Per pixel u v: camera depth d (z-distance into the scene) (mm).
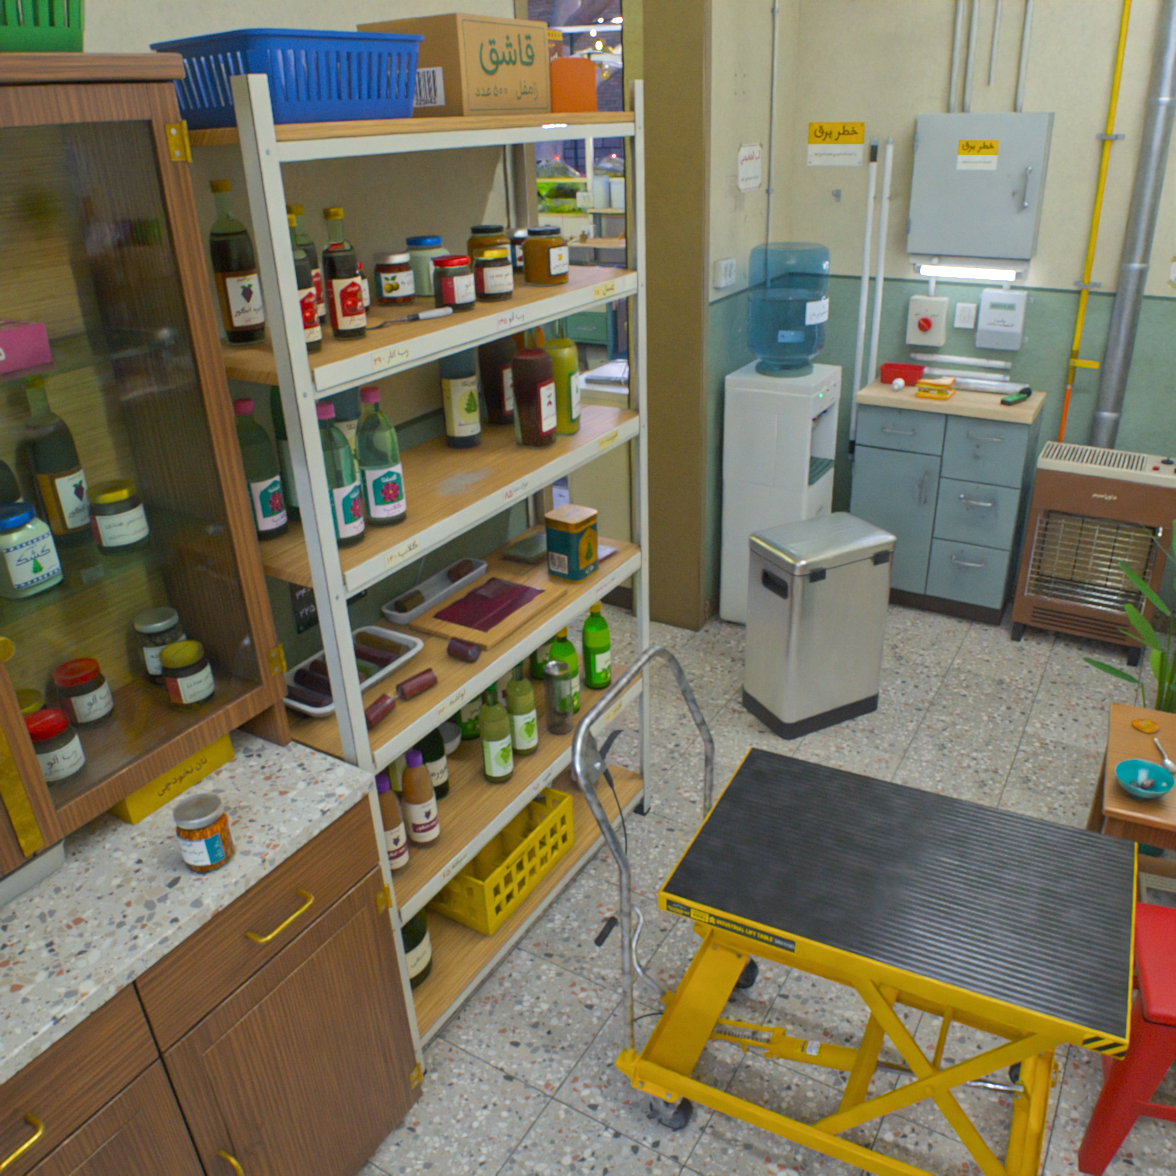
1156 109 2882
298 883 1457
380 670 1907
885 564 2939
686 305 3197
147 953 1220
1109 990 1372
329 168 1745
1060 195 3187
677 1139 1862
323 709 1735
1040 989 1382
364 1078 1699
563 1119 1910
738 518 3534
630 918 1698
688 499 3489
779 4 3228
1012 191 3154
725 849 1683
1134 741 2054
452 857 1947
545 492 2583
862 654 3049
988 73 3153
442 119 1493
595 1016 2135
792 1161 1809
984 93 3183
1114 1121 1688
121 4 1349
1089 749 2943
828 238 3648
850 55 3352
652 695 3316
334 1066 1617
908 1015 2100
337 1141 1666
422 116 1659
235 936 1363
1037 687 3268
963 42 3154
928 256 3394
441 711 1803
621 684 1749
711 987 2063
